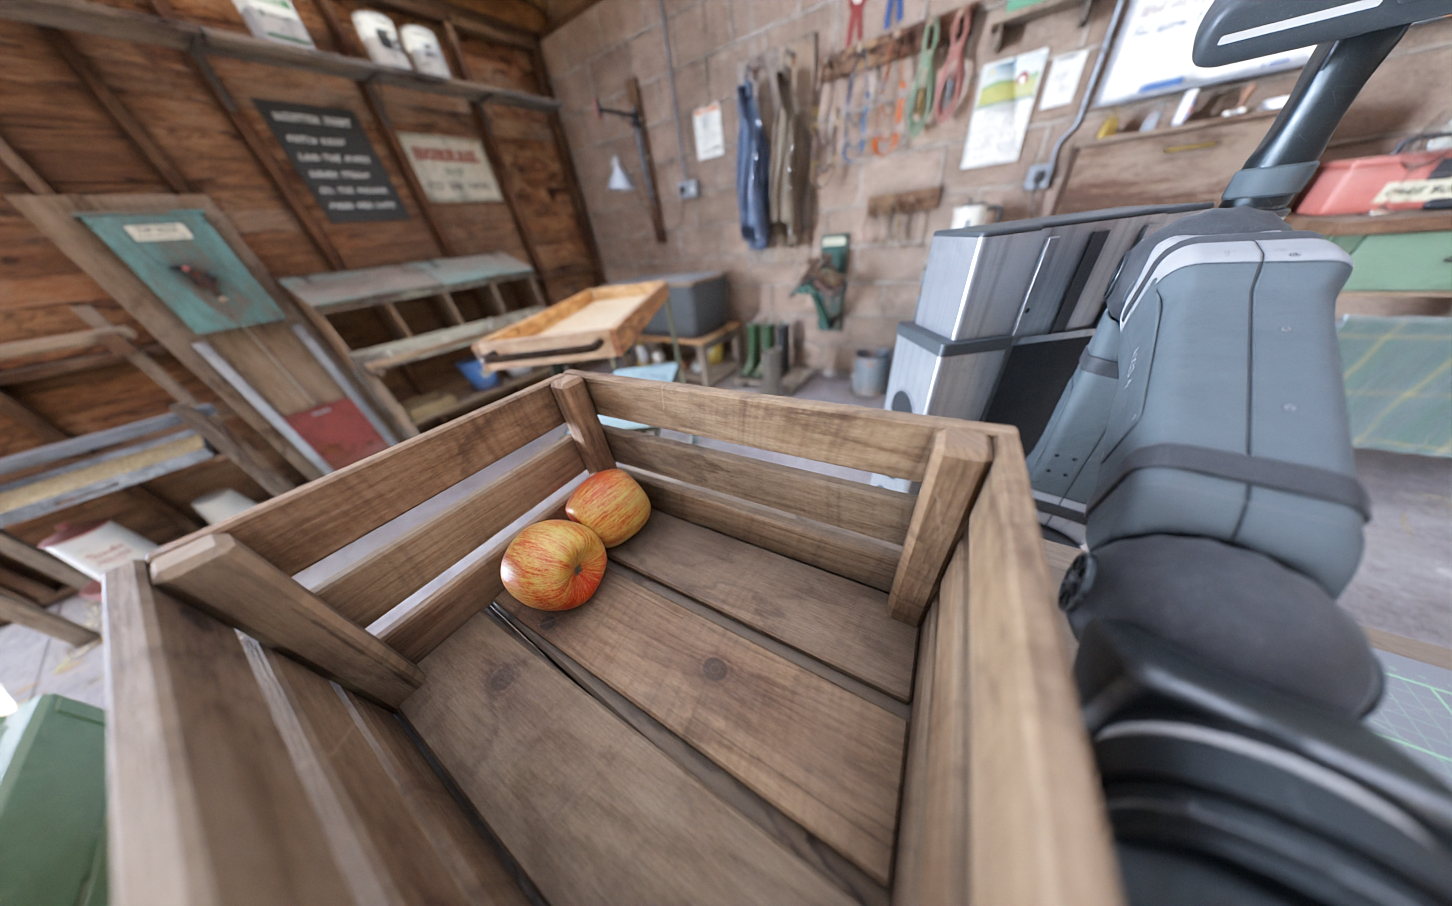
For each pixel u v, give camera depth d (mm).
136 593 146
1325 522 128
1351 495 129
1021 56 1413
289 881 86
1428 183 987
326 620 204
